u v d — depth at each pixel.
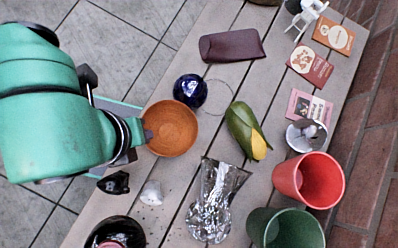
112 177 0.304
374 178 0.351
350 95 0.512
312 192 0.402
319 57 0.503
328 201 0.357
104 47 1.224
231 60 0.463
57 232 1.035
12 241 1.003
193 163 0.424
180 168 0.419
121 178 0.347
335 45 0.515
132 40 1.255
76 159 0.139
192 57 0.463
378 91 0.436
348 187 0.388
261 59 0.485
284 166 0.393
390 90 0.409
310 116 0.473
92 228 0.380
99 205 0.388
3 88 0.132
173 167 0.418
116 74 1.207
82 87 0.227
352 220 0.350
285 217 0.399
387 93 0.412
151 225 0.394
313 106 0.478
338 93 0.498
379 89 0.436
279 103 0.473
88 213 0.383
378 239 0.299
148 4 1.308
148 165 0.412
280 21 0.510
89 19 1.241
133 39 1.257
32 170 0.127
